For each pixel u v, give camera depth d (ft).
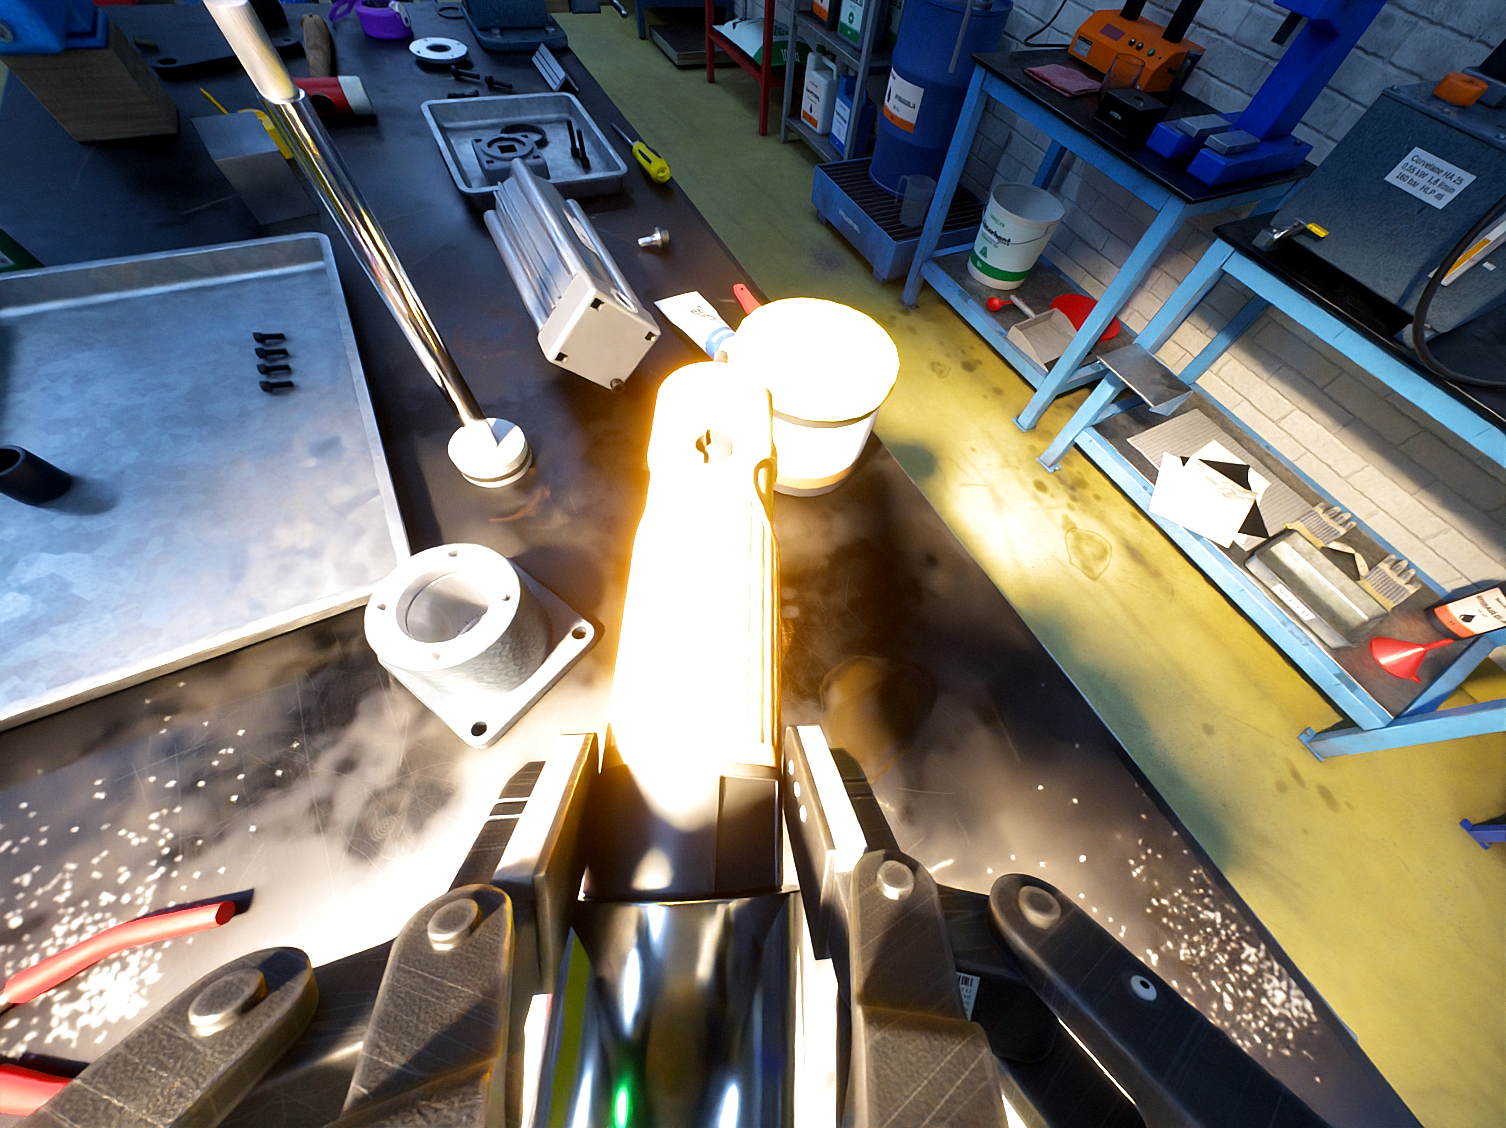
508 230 1.599
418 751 1.107
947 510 5.426
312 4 2.856
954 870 1.117
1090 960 0.201
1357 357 3.401
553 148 2.385
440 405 1.577
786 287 7.024
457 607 1.165
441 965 0.182
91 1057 0.834
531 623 1.093
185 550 1.252
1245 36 4.718
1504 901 4.120
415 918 0.198
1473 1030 3.652
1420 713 4.129
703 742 0.319
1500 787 4.609
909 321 6.976
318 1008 0.181
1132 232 6.103
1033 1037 0.215
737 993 0.257
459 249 1.958
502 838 0.259
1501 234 2.788
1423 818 4.381
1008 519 5.464
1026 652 1.399
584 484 1.497
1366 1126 0.985
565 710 1.184
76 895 0.928
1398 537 5.095
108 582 1.194
